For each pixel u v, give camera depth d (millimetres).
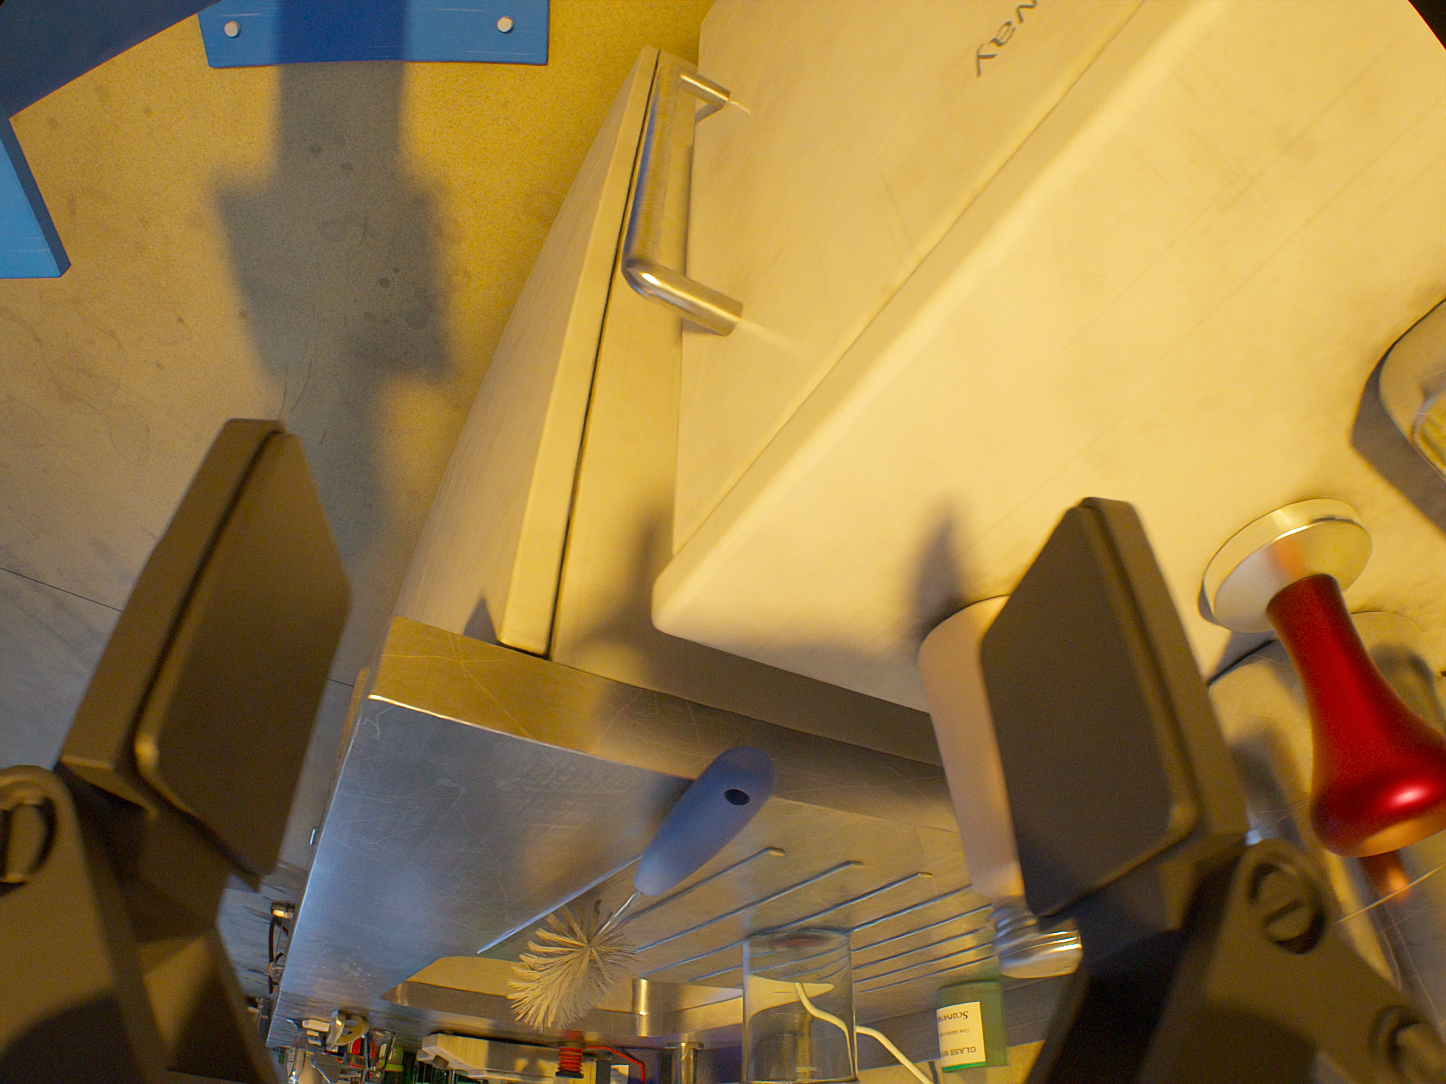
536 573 295
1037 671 85
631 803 295
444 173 960
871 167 219
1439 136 114
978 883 202
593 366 384
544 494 319
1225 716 267
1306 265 141
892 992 688
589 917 441
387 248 1045
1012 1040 698
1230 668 270
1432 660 233
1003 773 90
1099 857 68
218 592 60
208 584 60
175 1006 57
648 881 308
